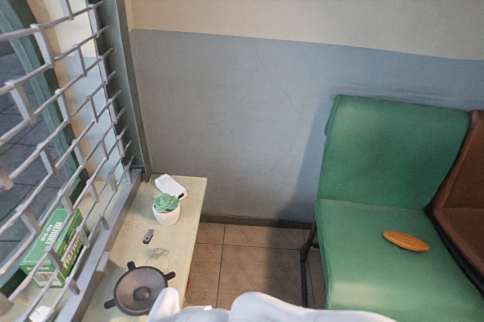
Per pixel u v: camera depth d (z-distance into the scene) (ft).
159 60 3.504
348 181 3.779
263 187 4.804
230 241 5.082
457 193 3.839
